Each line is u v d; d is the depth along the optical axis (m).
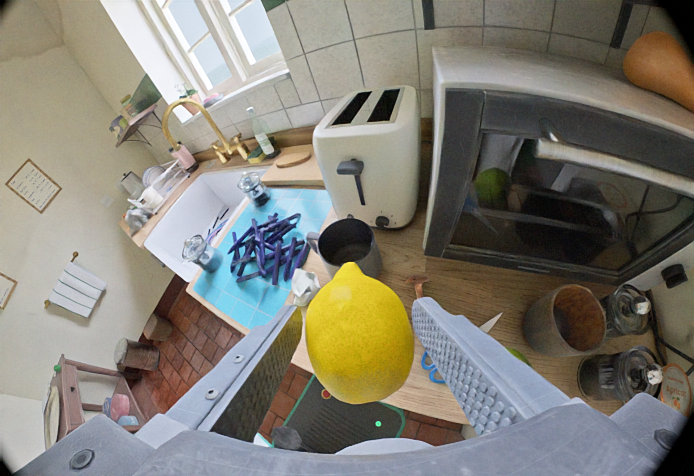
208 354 1.202
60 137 0.592
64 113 0.567
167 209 0.787
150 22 0.458
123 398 0.815
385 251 0.332
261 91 0.565
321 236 0.271
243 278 0.359
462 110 0.109
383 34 0.327
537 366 0.153
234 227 0.498
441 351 0.071
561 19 0.130
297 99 0.558
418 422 0.687
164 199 0.825
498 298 0.226
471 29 0.243
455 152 0.138
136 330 1.251
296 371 1.012
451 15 0.238
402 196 0.278
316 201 0.460
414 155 0.243
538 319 0.152
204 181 0.922
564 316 0.157
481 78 0.100
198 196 0.907
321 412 0.660
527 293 0.211
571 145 0.061
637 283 0.106
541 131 0.084
